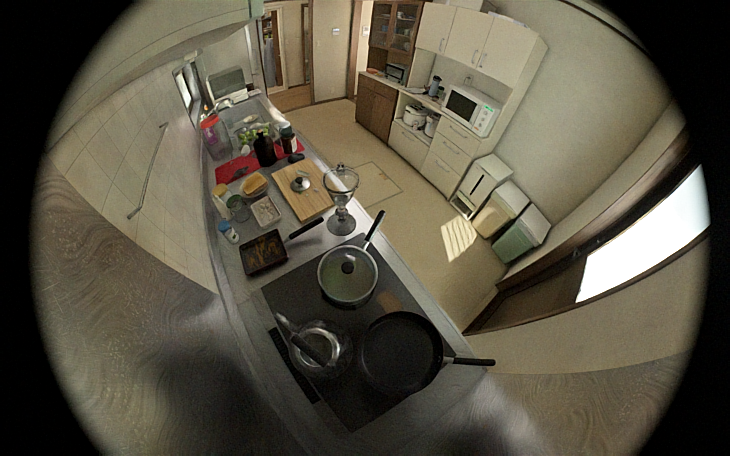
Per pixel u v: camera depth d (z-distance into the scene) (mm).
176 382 169
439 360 518
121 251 164
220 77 1299
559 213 1325
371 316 638
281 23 2003
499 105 1196
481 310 1548
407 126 2000
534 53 631
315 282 673
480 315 1520
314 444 395
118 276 143
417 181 2200
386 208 1955
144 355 136
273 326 584
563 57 550
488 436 273
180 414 132
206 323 368
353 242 762
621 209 482
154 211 303
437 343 551
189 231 485
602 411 96
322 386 512
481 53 911
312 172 906
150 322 183
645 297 147
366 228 807
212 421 181
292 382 510
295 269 686
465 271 1716
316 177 891
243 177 887
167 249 325
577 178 1026
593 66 391
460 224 1971
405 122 1995
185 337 260
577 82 594
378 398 509
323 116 2786
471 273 1712
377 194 2031
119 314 121
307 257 721
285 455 266
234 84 1484
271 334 562
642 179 306
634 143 419
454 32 922
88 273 81
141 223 241
